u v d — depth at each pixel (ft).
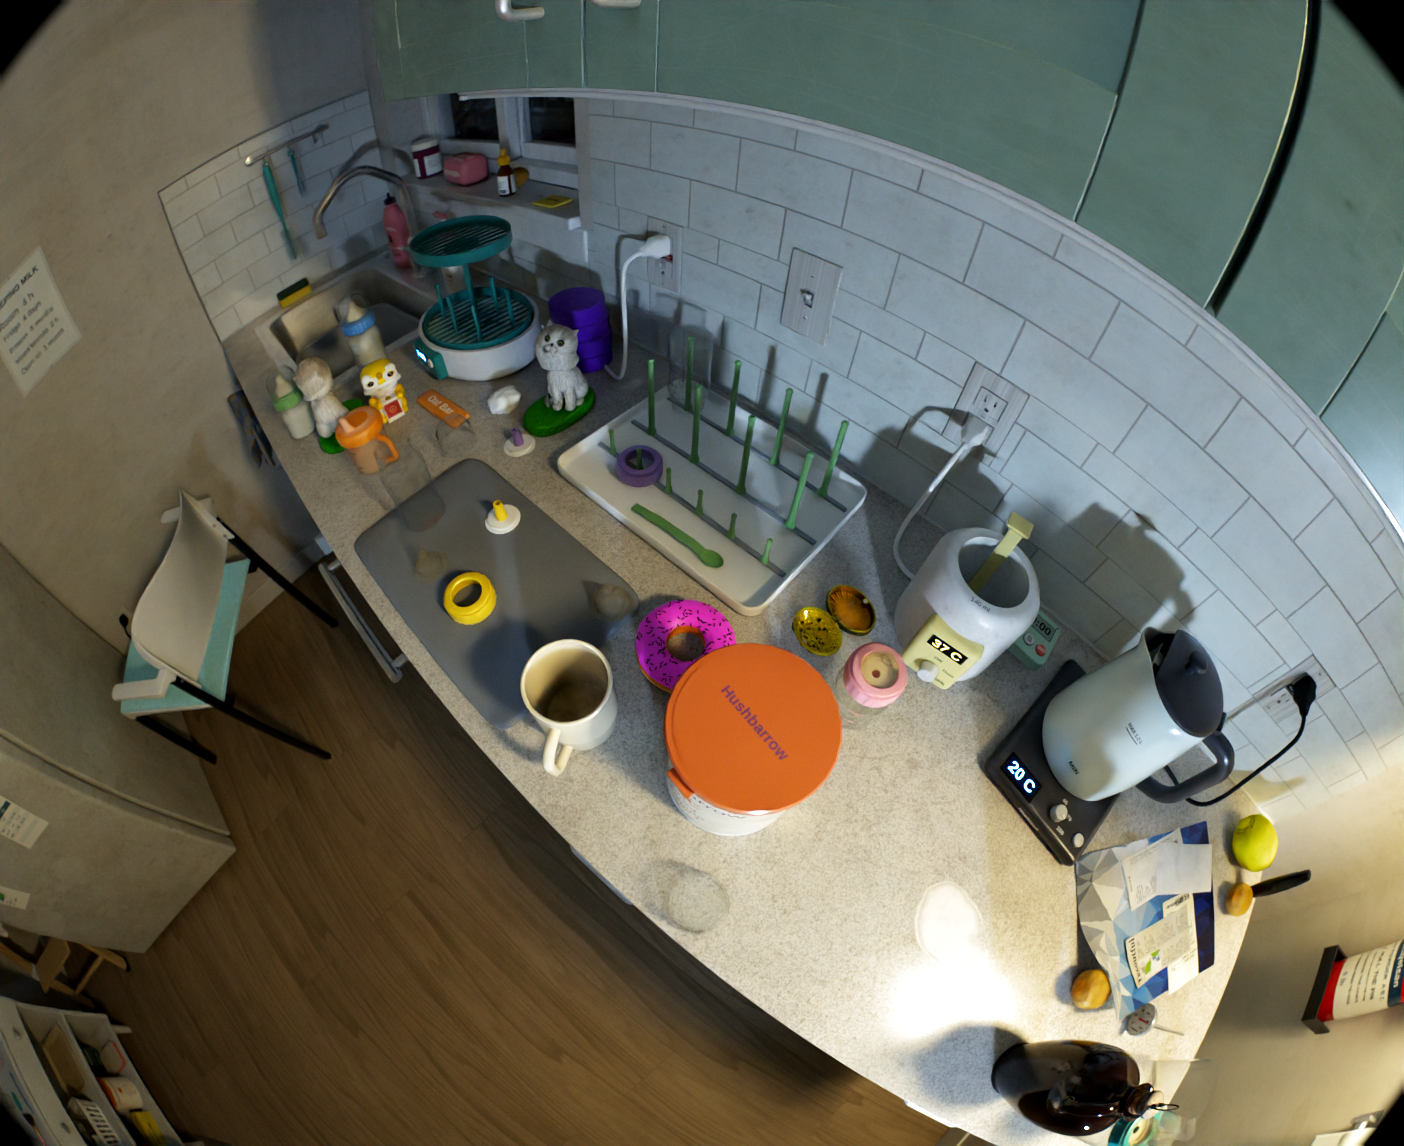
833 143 1.412
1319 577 0.974
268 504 4.561
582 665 1.712
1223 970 1.142
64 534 2.468
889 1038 1.230
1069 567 1.884
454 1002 3.334
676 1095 3.060
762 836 1.593
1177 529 1.410
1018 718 1.823
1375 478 0.281
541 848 4.147
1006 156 0.468
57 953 1.598
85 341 1.936
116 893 2.223
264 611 5.108
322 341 3.441
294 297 3.363
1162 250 0.402
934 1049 1.195
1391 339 0.173
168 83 1.131
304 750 4.053
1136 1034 1.038
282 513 4.778
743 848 1.571
